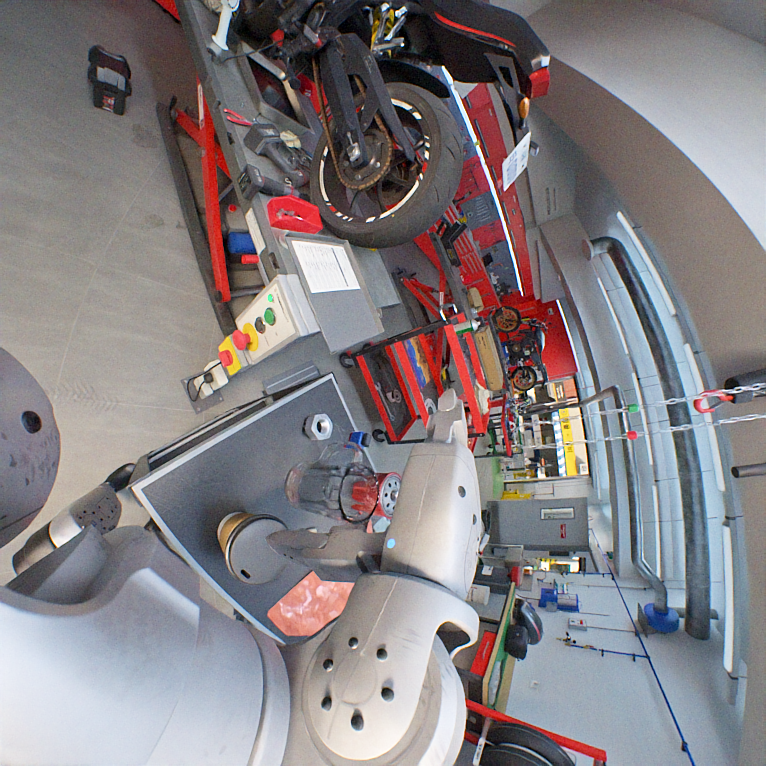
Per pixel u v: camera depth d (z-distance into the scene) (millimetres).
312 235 382
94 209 590
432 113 462
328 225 792
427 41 424
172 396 844
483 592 2310
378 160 581
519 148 418
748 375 361
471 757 761
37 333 450
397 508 105
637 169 786
